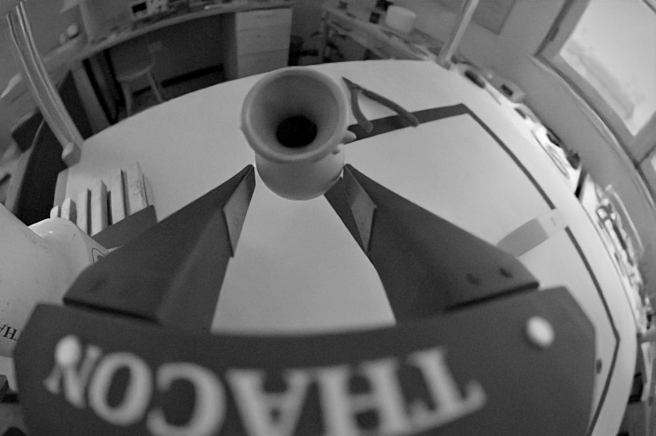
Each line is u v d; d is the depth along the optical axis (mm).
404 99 451
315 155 83
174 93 1603
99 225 177
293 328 210
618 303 298
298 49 1931
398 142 370
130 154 273
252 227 254
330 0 1651
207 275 68
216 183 274
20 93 479
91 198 194
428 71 580
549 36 614
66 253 87
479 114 508
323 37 1308
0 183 762
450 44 574
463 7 462
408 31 1003
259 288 223
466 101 530
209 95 361
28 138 598
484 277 53
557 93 700
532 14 587
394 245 76
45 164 371
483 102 563
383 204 94
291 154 87
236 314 206
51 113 175
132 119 308
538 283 52
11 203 443
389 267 79
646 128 341
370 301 236
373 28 949
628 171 488
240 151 305
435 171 352
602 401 166
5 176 794
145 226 183
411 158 356
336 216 279
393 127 388
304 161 83
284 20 1229
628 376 186
